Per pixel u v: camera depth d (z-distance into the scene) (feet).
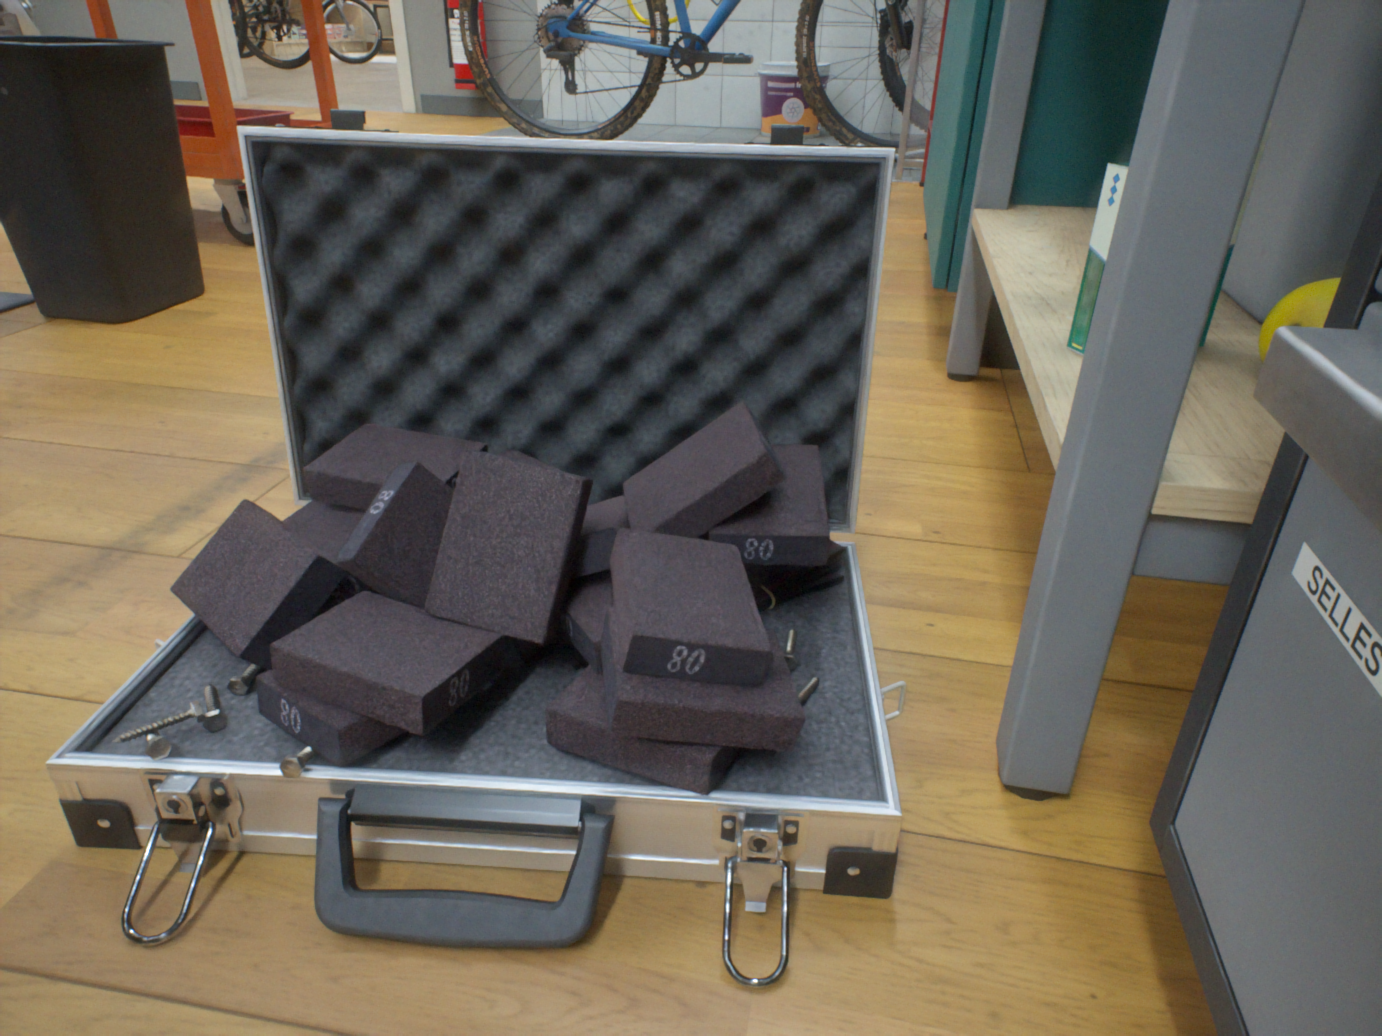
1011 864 1.716
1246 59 1.221
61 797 1.667
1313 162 2.081
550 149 2.080
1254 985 1.085
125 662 2.195
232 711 1.793
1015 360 4.148
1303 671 1.043
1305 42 2.158
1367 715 0.916
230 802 1.636
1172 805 1.376
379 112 13.828
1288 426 0.895
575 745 1.657
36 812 1.792
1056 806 1.845
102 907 1.607
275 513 2.850
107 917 1.590
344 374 2.357
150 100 4.427
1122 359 1.422
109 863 1.688
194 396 3.686
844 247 2.160
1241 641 1.204
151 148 4.472
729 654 1.548
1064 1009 1.472
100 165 4.203
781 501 1.955
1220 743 1.235
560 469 2.382
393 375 2.322
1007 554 2.714
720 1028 1.429
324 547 2.045
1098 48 3.555
